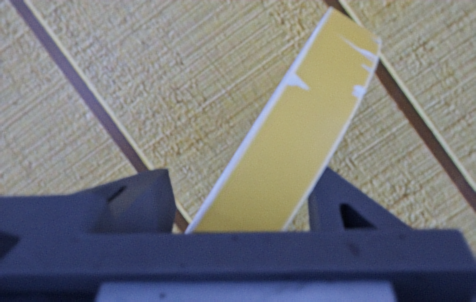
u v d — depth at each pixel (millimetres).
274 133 90
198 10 205
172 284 56
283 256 55
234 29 205
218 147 210
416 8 199
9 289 59
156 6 206
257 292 54
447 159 204
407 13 199
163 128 211
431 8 199
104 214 68
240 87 207
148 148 212
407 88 202
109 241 60
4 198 69
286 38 204
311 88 94
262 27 204
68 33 209
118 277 56
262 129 90
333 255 55
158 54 208
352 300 52
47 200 68
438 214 206
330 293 53
